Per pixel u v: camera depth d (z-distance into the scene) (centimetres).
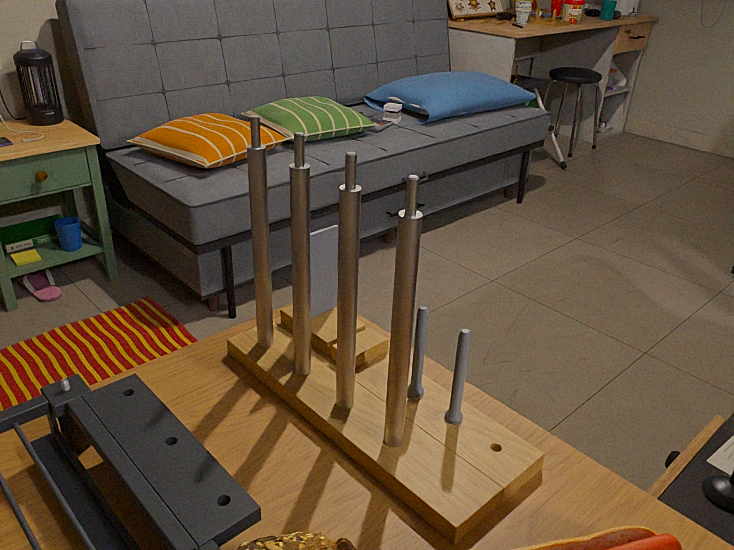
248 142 205.1
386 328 205.3
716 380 187.2
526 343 200.7
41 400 47.9
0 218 229.5
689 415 172.9
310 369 58.2
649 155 382.0
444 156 248.4
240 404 56.8
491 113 277.7
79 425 46.6
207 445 52.2
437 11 310.3
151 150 206.1
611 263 252.5
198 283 197.9
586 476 50.7
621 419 170.4
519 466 49.0
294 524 45.6
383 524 45.9
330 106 235.2
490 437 51.7
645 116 415.4
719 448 91.0
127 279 227.3
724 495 81.2
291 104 233.9
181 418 55.0
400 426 49.4
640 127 419.2
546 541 45.1
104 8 207.7
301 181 48.8
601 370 189.5
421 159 239.4
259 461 50.9
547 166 356.6
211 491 40.8
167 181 192.4
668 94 400.5
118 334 196.0
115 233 260.2
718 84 377.6
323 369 58.9
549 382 183.5
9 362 181.4
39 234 220.4
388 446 50.4
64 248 215.9
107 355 186.3
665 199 317.6
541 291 230.5
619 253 260.8
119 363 183.0
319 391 56.0
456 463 49.0
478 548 44.4
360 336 61.0
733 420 96.4
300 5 257.3
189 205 179.2
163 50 223.2
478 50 318.8
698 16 374.4
